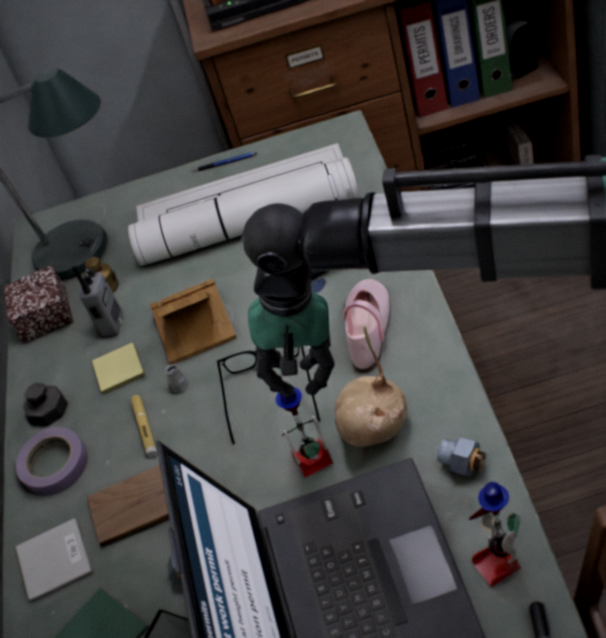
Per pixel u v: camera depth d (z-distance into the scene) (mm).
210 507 1173
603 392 2232
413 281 1559
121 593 1282
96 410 1525
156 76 2549
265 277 987
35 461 1479
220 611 1039
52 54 2437
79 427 1508
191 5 2207
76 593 1298
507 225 868
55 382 1589
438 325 1483
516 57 2441
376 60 2175
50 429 1485
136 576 1296
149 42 2472
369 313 1519
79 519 1384
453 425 1349
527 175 857
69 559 1330
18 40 2387
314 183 1684
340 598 1188
